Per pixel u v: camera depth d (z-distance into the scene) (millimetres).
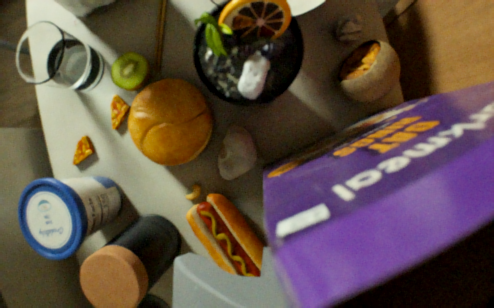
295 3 293
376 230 73
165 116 308
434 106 177
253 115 349
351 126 304
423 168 90
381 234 70
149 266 272
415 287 115
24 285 299
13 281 283
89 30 365
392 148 132
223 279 181
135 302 247
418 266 128
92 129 371
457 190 69
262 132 349
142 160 366
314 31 337
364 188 101
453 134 104
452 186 72
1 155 317
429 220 65
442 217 63
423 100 228
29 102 1180
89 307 405
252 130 350
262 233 355
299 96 342
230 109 351
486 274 94
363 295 129
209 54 193
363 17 330
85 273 250
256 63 184
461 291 96
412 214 71
